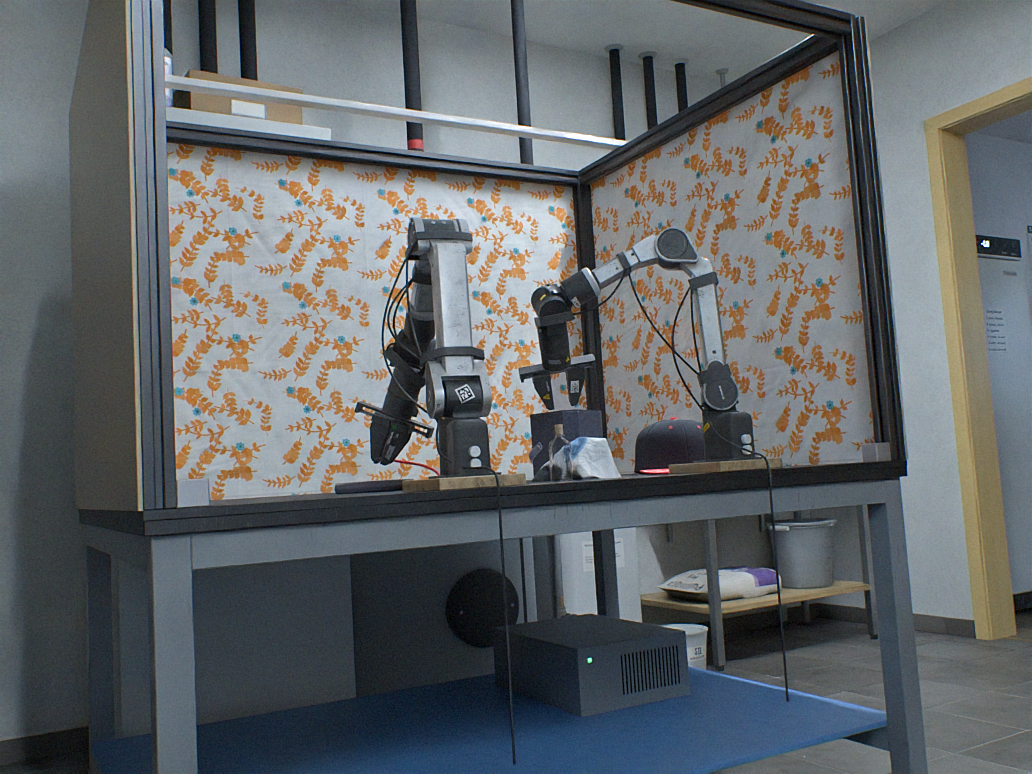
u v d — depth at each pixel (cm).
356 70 352.8
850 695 294.9
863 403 192.7
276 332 234.2
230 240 231.1
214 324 227.1
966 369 375.2
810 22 183.9
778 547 386.2
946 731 251.3
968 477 372.4
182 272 224.8
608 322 272.7
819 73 202.1
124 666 232.3
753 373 220.7
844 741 247.9
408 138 319.0
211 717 241.0
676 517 156.8
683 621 401.6
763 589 367.8
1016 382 421.6
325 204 243.9
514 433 263.6
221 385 226.4
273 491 229.8
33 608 281.8
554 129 395.1
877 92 410.0
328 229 243.5
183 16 322.7
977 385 377.6
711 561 342.6
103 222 149.2
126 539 140.3
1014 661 327.6
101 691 202.1
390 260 251.0
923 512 391.9
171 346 120.0
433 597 276.7
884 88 406.8
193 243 226.8
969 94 372.2
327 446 237.4
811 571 379.3
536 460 194.7
